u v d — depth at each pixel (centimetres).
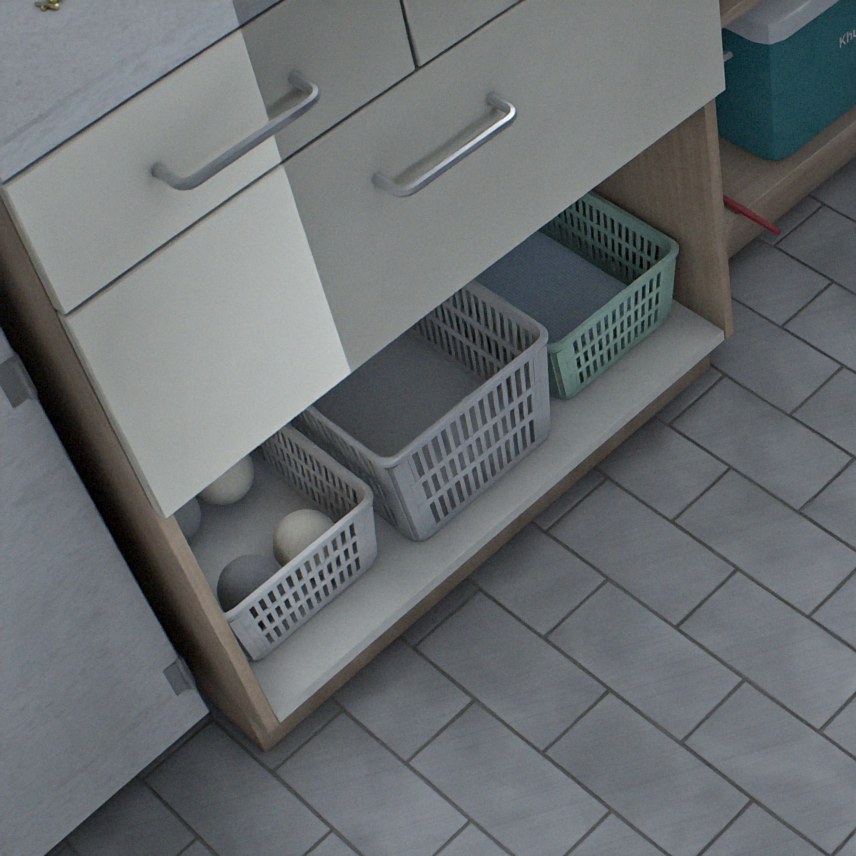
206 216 128.5
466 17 139.0
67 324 122.9
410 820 175.4
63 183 115.9
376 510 184.7
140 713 165.1
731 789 177.0
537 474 188.7
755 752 179.5
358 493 175.8
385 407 194.7
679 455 203.6
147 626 159.7
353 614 178.1
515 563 194.7
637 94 162.1
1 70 114.9
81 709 158.0
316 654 175.2
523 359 177.7
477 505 186.3
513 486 187.8
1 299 132.7
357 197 140.1
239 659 161.6
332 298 144.0
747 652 187.0
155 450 136.5
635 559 194.7
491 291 183.4
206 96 122.1
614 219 199.1
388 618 177.9
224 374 138.4
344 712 183.5
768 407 207.8
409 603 179.5
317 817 175.8
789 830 174.0
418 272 151.0
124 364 129.2
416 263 150.2
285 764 179.6
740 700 183.3
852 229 225.9
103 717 161.0
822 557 194.3
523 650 187.7
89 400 132.6
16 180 112.7
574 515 198.7
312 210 136.8
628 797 176.6
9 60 115.6
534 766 179.0
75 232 119.0
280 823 175.3
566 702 183.6
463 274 156.0
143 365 130.8
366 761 179.7
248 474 183.9
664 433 205.7
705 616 189.9
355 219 141.3
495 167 151.8
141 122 118.7
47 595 147.1
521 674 185.8
